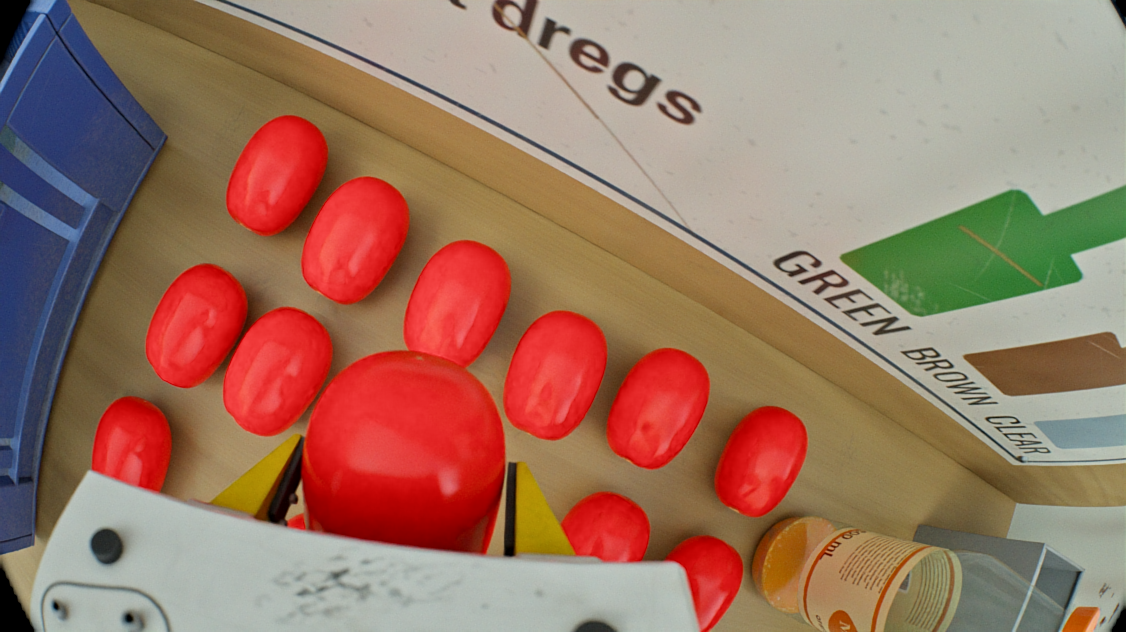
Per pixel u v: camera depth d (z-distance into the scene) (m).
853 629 0.205
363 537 0.091
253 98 0.275
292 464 0.106
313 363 0.231
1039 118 0.090
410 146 0.295
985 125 0.105
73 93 0.148
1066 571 0.265
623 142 0.201
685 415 0.260
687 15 0.128
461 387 0.107
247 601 0.051
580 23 0.149
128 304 0.239
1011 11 0.072
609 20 0.143
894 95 0.117
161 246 0.250
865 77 0.117
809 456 0.328
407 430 0.094
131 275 0.242
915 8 0.090
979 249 0.148
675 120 0.174
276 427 0.226
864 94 0.122
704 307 0.324
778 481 0.268
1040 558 0.219
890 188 0.150
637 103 0.175
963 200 0.134
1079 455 0.226
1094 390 0.165
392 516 0.091
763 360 0.329
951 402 0.267
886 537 0.235
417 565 0.062
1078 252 0.115
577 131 0.208
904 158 0.135
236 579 0.053
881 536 0.238
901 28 0.097
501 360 0.290
